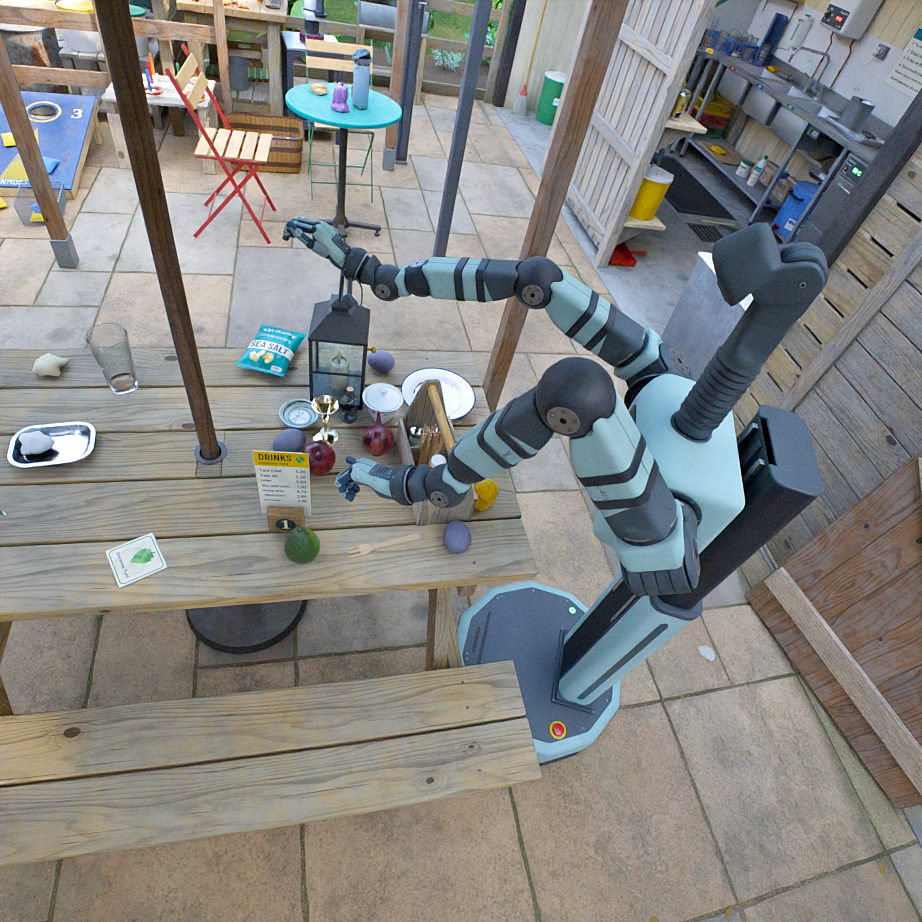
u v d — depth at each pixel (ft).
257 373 4.652
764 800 5.541
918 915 5.069
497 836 4.938
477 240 11.700
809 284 2.047
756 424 2.889
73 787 3.403
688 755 5.709
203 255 9.637
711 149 16.959
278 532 3.794
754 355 2.365
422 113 16.024
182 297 3.003
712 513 2.624
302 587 3.534
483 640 5.265
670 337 9.651
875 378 5.958
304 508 3.694
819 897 5.036
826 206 12.744
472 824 4.965
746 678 6.395
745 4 16.357
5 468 3.650
